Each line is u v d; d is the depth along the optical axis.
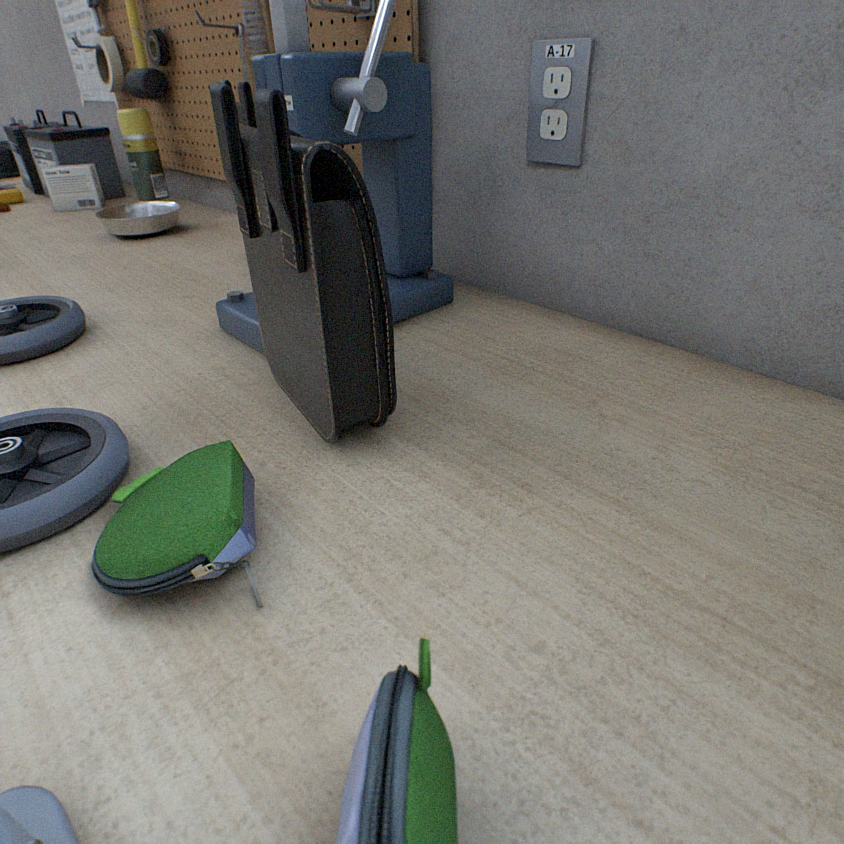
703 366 0.554
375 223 0.362
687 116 0.504
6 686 0.277
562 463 0.425
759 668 0.277
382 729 0.161
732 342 0.551
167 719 0.262
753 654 0.284
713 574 0.330
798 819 0.220
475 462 0.428
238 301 0.635
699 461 0.423
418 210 0.662
